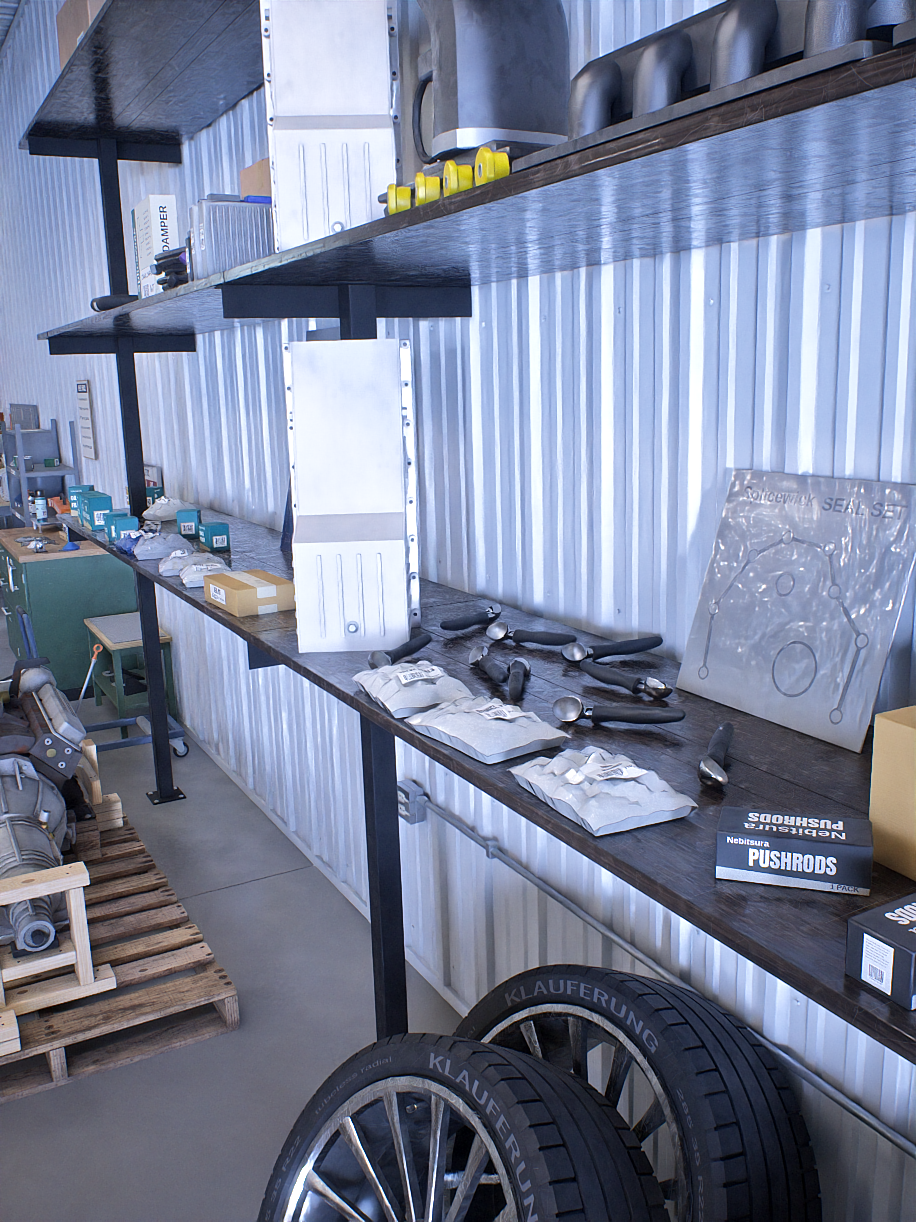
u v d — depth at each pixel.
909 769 1.126
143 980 3.134
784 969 0.997
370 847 2.614
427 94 2.637
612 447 2.165
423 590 2.767
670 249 1.843
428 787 3.151
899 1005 0.918
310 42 2.022
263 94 3.601
